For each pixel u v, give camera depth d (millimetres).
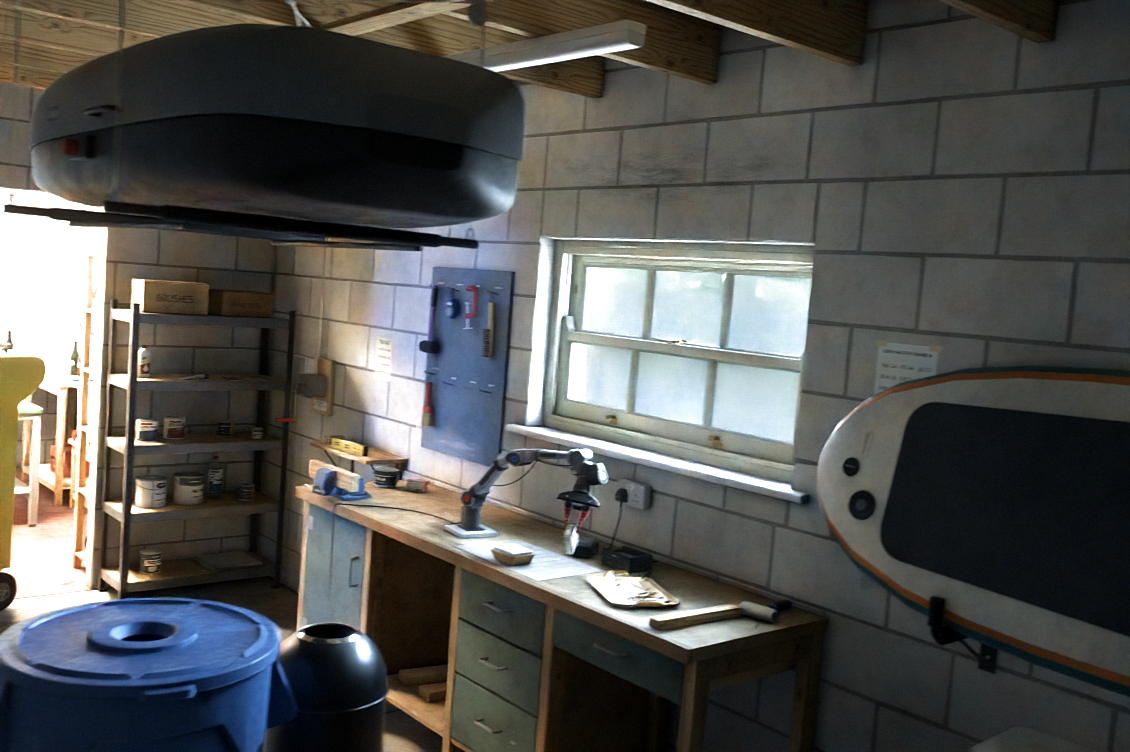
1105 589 2551
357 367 5712
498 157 2426
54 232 9110
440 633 4742
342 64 2138
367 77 2159
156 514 5779
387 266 5482
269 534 6489
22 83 5106
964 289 3088
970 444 2885
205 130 2140
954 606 2811
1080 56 2843
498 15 3186
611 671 3317
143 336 6005
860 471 3112
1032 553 2695
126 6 3658
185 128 2185
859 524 3071
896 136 3259
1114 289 2773
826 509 3162
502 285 4720
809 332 3497
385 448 5484
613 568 3831
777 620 3355
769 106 3627
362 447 5291
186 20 3790
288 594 6175
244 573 6140
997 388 2875
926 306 3179
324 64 2118
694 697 3064
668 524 3970
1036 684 2920
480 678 3833
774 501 3599
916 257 3209
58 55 4641
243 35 2091
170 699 2530
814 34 3186
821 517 3456
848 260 3386
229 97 2091
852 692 3367
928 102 3180
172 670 2627
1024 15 2782
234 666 2685
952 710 3106
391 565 4540
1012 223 2981
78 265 9257
